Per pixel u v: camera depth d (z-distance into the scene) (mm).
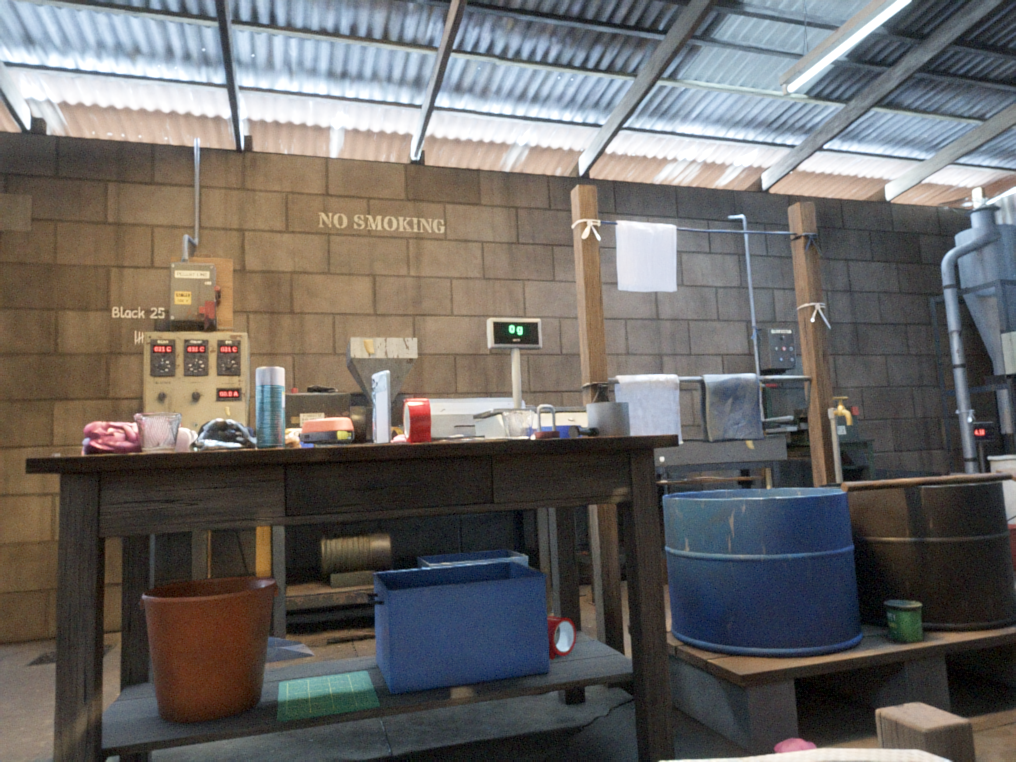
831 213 5226
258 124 4110
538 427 1780
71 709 1352
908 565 2125
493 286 4381
